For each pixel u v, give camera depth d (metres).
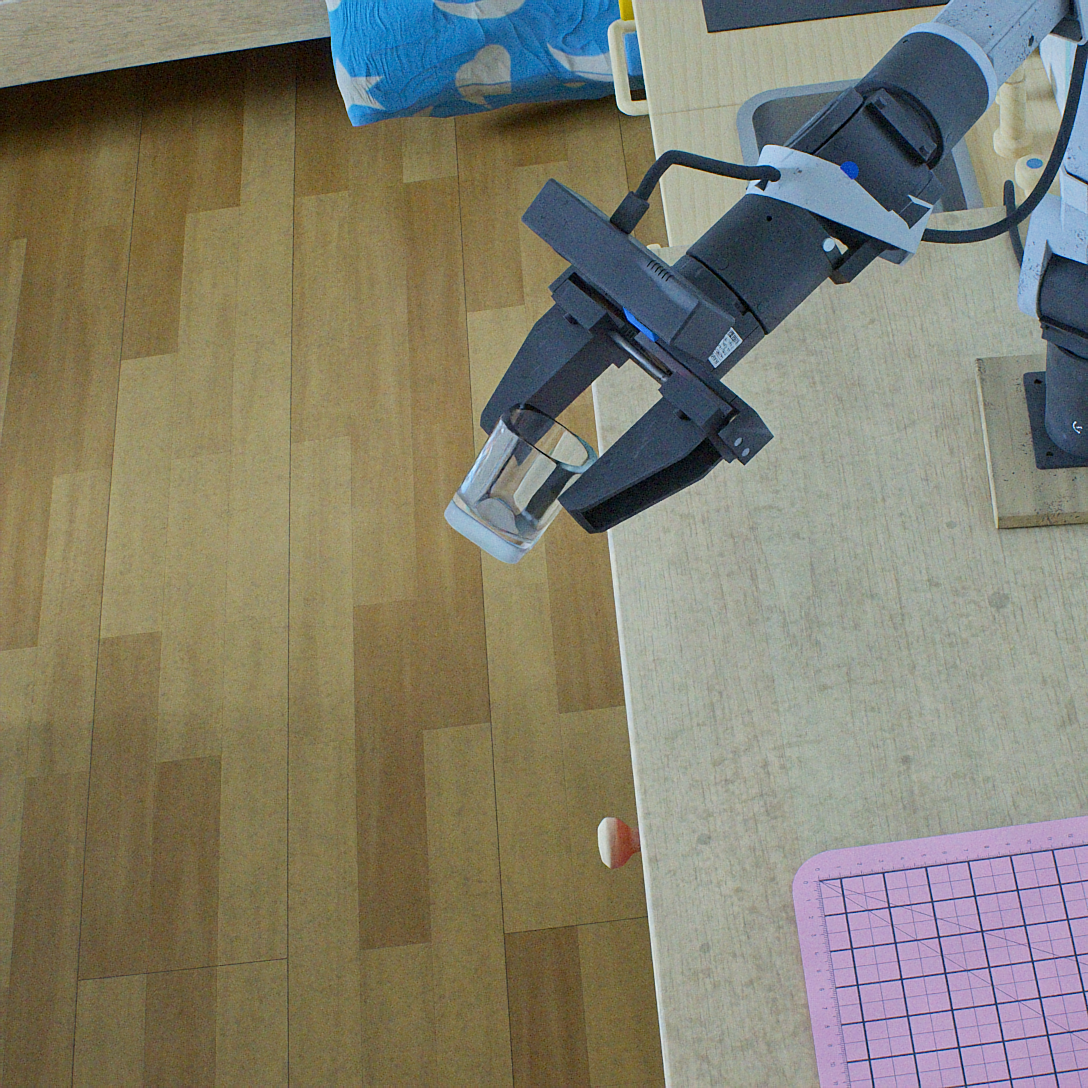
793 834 1.540
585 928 2.305
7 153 3.199
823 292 1.859
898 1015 1.442
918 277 1.858
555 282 1.303
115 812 2.461
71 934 2.368
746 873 1.525
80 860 2.426
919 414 1.764
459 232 2.978
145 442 2.805
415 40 2.952
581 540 2.626
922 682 1.606
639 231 2.940
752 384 1.804
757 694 1.616
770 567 1.686
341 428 2.781
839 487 1.727
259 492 2.730
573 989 2.263
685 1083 1.433
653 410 1.239
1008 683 1.596
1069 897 1.481
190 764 2.490
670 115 2.244
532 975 2.278
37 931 2.375
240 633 2.598
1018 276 1.846
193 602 2.635
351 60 2.960
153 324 2.937
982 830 1.521
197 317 2.935
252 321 2.918
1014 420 1.729
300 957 2.321
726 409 1.222
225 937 2.346
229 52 3.283
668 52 2.307
